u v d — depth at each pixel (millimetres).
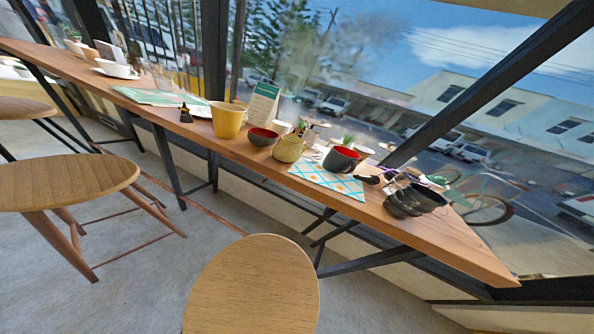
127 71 619
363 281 958
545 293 619
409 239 278
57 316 534
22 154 1054
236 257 358
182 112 397
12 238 673
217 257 347
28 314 521
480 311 767
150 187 1118
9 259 617
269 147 433
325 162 394
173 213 992
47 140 1230
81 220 809
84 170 447
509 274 251
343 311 789
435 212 373
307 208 915
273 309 295
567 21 278
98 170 461
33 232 711
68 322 530
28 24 1098
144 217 917
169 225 722
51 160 445
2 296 537
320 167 406
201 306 271
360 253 970
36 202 339
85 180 420
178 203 968
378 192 380
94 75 556
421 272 829
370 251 915
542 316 629
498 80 348
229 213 1117
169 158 666
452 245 276
